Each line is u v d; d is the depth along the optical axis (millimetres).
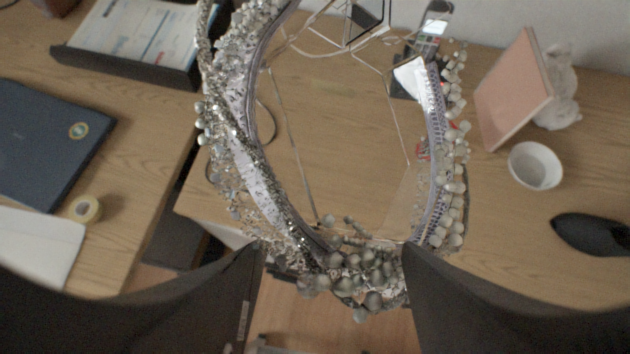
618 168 626
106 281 558
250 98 114
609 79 709
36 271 558
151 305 61
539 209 593
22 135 646
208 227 697
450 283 87
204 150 634
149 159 648
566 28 672
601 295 535
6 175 612
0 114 665
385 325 1188
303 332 1177
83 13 802
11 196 596
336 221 582
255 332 1176
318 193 602
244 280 115
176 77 667
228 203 593
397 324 1189
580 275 548
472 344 75
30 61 743
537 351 52
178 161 648
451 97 190
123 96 706
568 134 654
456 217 170
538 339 53
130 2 787
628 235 552
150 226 601
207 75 103
